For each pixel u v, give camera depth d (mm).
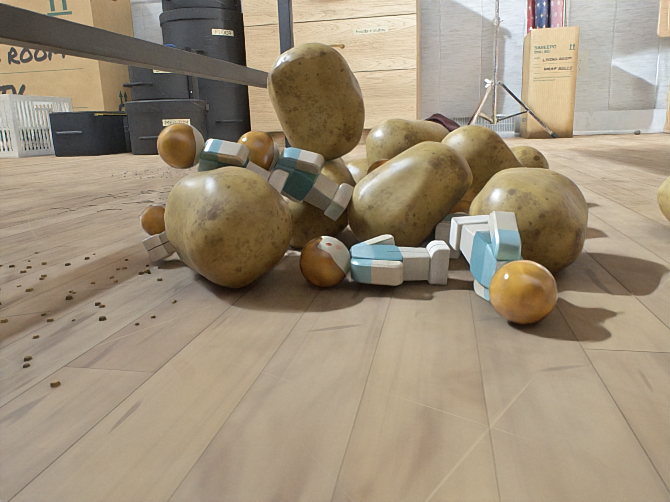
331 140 434
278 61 422
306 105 423
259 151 369
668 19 2199
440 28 2652
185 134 353
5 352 248
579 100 2603
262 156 371
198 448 168
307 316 280
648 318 261
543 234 308
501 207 318
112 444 172
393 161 384
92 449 170
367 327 263
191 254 314
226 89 2469
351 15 2285
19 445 174
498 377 207
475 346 236
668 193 421
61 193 893
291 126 437
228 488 149
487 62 2645
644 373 206
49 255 442
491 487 146
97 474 157
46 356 242
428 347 237
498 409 185
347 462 159
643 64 2513
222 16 2434
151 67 742
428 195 365
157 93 2102
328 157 449
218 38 2446
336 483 150
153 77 2087
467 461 157
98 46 603
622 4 2473
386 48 2288
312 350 238
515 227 275
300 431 176
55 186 1014
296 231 418
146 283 351
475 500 141
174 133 352
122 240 492
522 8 2559
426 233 380
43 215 660
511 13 2573
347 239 462
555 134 2232
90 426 183
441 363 221
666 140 1841
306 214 411
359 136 450
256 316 283
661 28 2301
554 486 145
